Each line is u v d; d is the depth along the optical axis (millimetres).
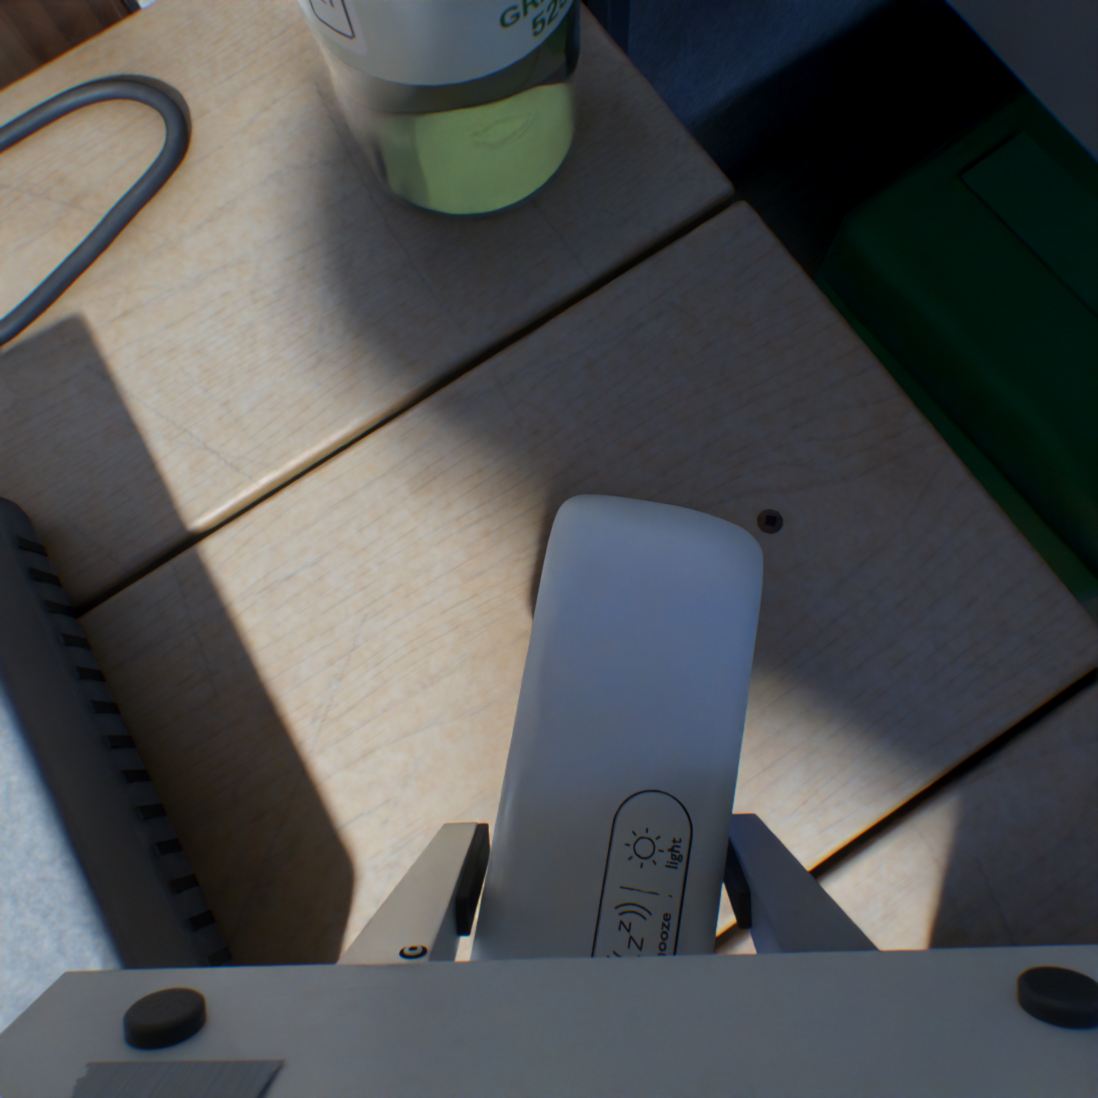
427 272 262
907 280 445
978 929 218
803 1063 67
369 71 207
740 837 164
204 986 82
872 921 220
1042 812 223
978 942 218
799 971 79
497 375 254
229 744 236
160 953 190
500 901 151
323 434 253
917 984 77
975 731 228
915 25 614
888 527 240
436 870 155
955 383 454
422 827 229
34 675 202
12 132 272
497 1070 68
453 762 232
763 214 630
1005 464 461
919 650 233
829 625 235
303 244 265
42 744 191
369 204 267
